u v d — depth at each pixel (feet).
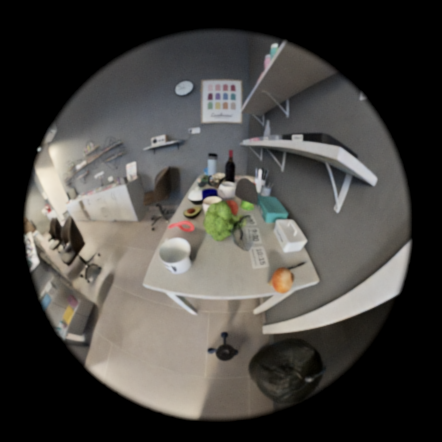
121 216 5.550
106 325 1.433
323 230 0.990
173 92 2.651
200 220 1.790
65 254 1.575
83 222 5.929
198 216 1.876
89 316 1.306
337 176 0.680
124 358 0.885
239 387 0.749
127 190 4.545
